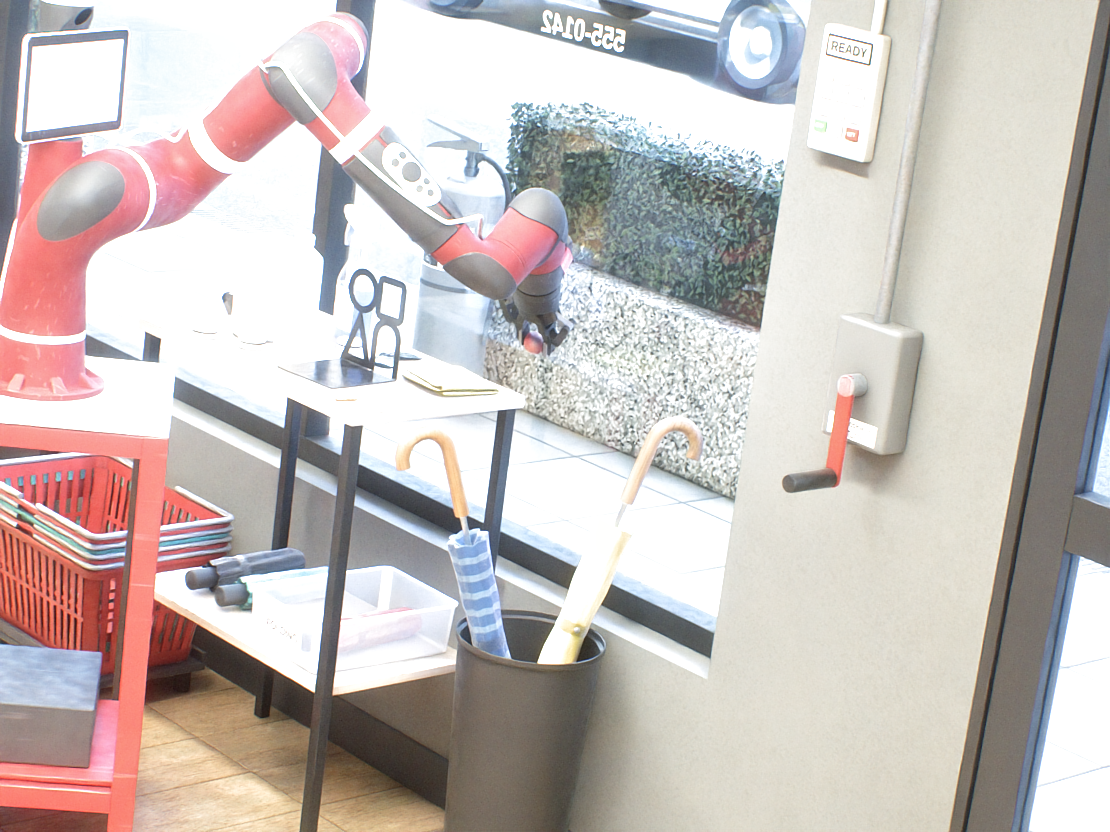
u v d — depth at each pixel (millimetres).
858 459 3838
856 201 3799
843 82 3758
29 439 3995
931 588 3757
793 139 3878
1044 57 3533
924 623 3772
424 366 4419
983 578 3686
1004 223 3606
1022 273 3591
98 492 5181
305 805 4272
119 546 4726
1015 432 3623
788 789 3998
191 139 4117
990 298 3635
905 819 3830
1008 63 3578
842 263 3828
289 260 4457
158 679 5019
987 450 3661
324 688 4211
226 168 4133
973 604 3703
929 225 3703
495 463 4342
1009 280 3608
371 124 3867
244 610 4525
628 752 4254
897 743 3829
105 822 4383
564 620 4192
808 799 3969
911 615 3789
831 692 3916
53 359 4089
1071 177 3518
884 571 3819
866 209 3786
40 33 3996
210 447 5047
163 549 4794
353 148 3851
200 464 5076
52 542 4786
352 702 4785
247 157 4128
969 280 3659
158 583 4599
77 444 4006
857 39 3737
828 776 3935
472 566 4032
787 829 4007
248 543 4982
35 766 4199
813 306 3877
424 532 4632
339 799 4594
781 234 3912
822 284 3860
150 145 4136
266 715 4904
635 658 4223
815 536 3913
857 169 3792
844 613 3884
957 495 3708
